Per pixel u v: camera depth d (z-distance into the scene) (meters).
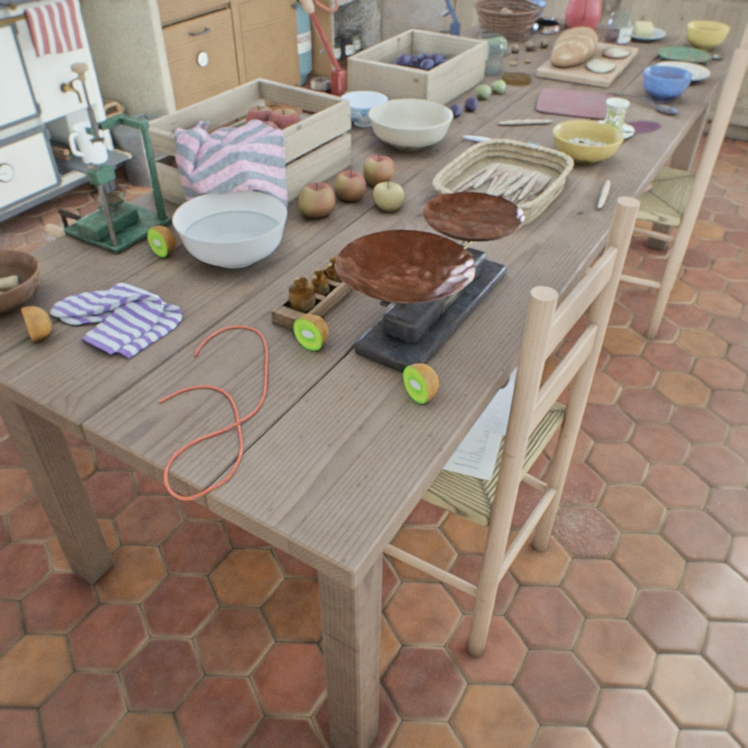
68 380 1.033
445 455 0.941
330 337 1.117
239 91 1.590
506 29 2.385
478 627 1.432
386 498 0.865
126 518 1.783
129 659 1.501
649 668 1.489
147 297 1.123
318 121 1.465
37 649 1.511
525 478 1.623
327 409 0.988
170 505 1.817
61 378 1.036
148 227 1.366
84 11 3.181
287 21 3.893
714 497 1.849
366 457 0.918
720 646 1.527
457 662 1.498
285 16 3.865
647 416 2.085
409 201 1.486
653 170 1.624
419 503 1.827
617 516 1.799
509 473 1.132
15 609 1.584
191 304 1.186
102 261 1.291
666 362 2.283
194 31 3.360
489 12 2.354
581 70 2.109
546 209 1.463
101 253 1.313
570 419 1.431
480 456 1.342
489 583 1.329
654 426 2.054
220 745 1.362
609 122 1.749
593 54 2.237
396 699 1.434
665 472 1.915
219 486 0.878
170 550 1.710
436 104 1.728
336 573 0.805
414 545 1.725
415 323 1.044
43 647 1.515
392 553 1.462
